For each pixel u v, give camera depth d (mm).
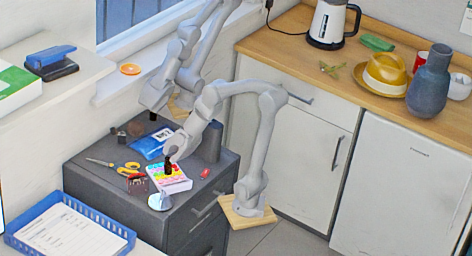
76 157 2631
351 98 3124
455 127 3045
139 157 2679
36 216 2530
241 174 3723
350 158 3364
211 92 2325
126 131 2785
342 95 3140
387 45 3455
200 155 2727
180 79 2869
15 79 1917
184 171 2655
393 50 3471
